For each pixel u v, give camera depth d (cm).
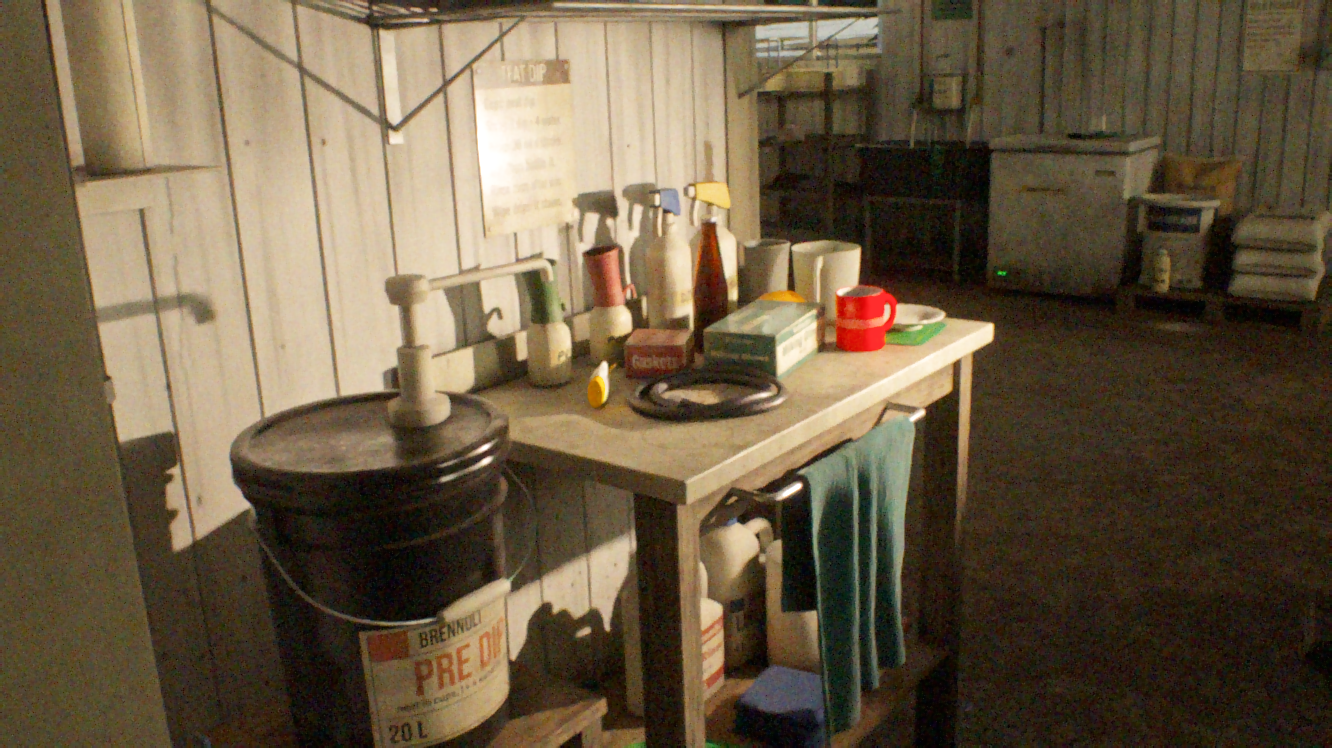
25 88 59.3
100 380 64.9
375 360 159.0
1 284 59.8
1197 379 462.4
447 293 167.9
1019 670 252.8
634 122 196.0
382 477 112.8
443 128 162.9
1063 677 249.1
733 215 222.5
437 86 161.0
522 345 178.4
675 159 206.6
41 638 64.1
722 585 206.1
